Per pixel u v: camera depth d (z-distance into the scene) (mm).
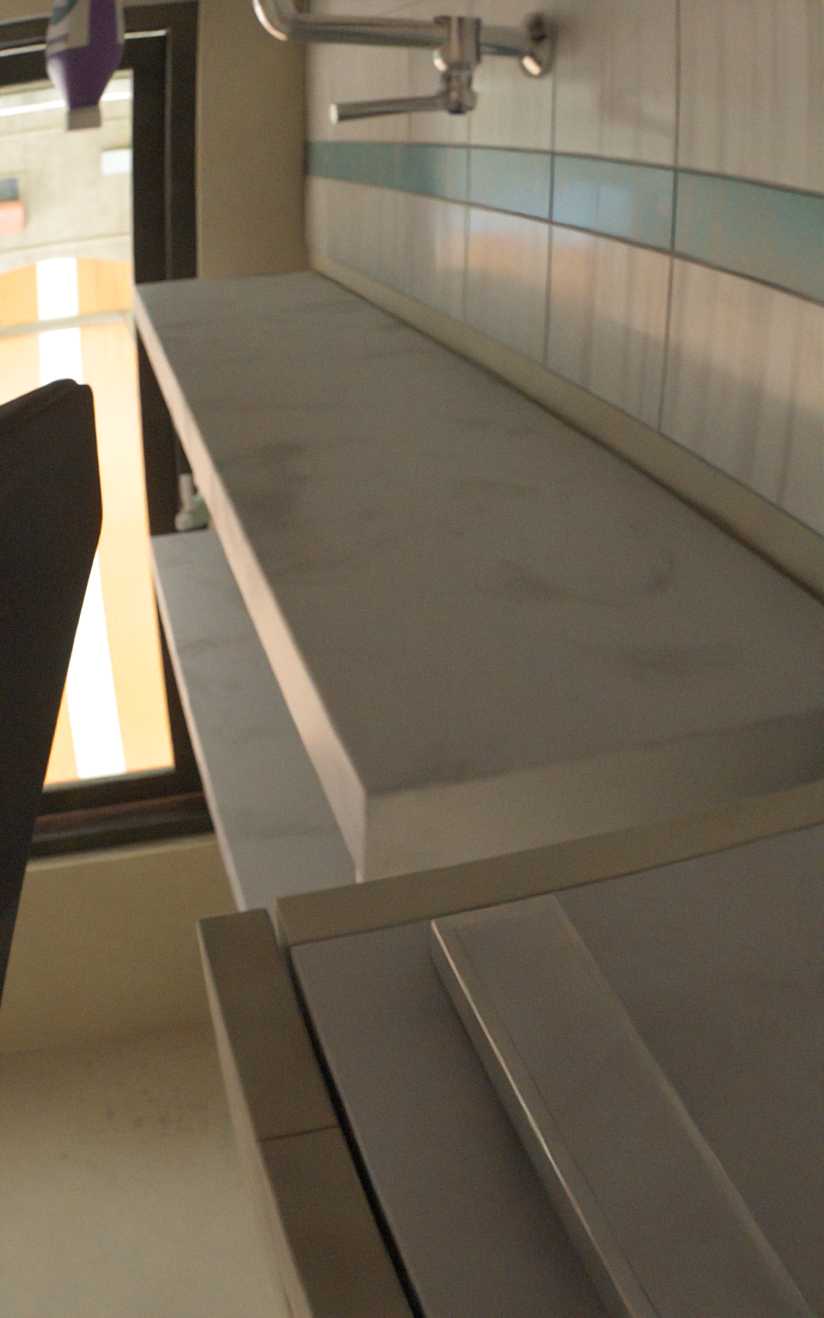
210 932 244
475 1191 181
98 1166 1704
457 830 343
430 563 474
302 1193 181
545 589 453
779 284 435
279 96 1220
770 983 227
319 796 931
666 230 517
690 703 374
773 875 261
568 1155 175
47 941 1815
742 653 407
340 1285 163
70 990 1891
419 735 354
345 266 1158
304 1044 215
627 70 505
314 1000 225
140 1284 1487
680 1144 175
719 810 286
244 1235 1600
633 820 367
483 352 820
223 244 1313
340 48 1032
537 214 662
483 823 345
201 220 1285
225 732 1017
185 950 1922
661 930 245
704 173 470
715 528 523
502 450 620
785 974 230
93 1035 1969
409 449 618
